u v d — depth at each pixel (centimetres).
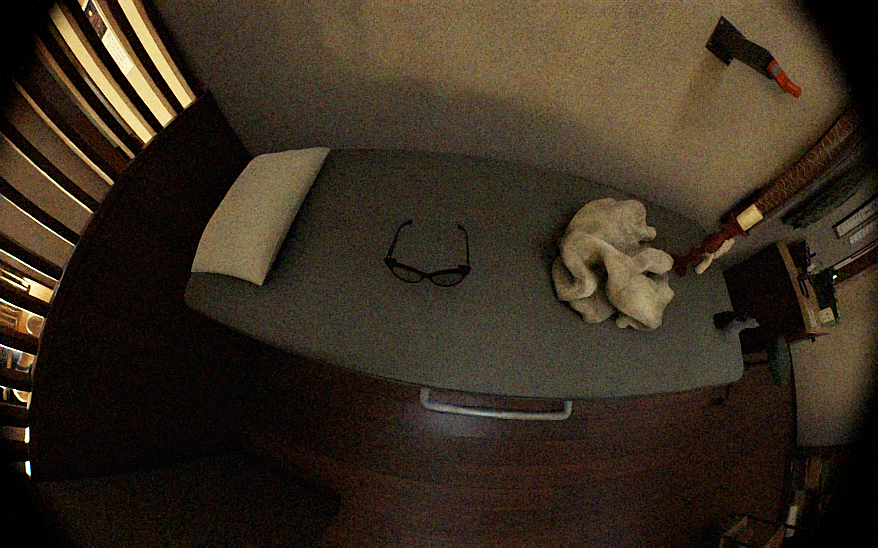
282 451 75.2
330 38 34.9
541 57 34.1
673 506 46.0
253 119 56.2
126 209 28.1
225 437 65.3
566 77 36.4
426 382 35.3
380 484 71.6
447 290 41.4
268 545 27.5
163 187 38.9
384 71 43.8
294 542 32.9
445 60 39.8
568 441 76.4
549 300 40.0
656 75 25.8
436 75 43.7
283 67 40.7
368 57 40.2
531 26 28.3
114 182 23.0
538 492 67.0
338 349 37.2
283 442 77.3
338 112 55.9
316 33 33.3
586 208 39.6
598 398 32.6
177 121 35.5
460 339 37.6
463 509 66.0
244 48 32.7
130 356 30.6
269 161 47.3
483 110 50.7
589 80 34.8
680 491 49.3
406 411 86.4
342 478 72.0
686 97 25.5
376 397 88.9
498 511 64.5
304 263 44.5
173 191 42.9
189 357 54.0
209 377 62.6
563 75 36.2
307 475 71.2
